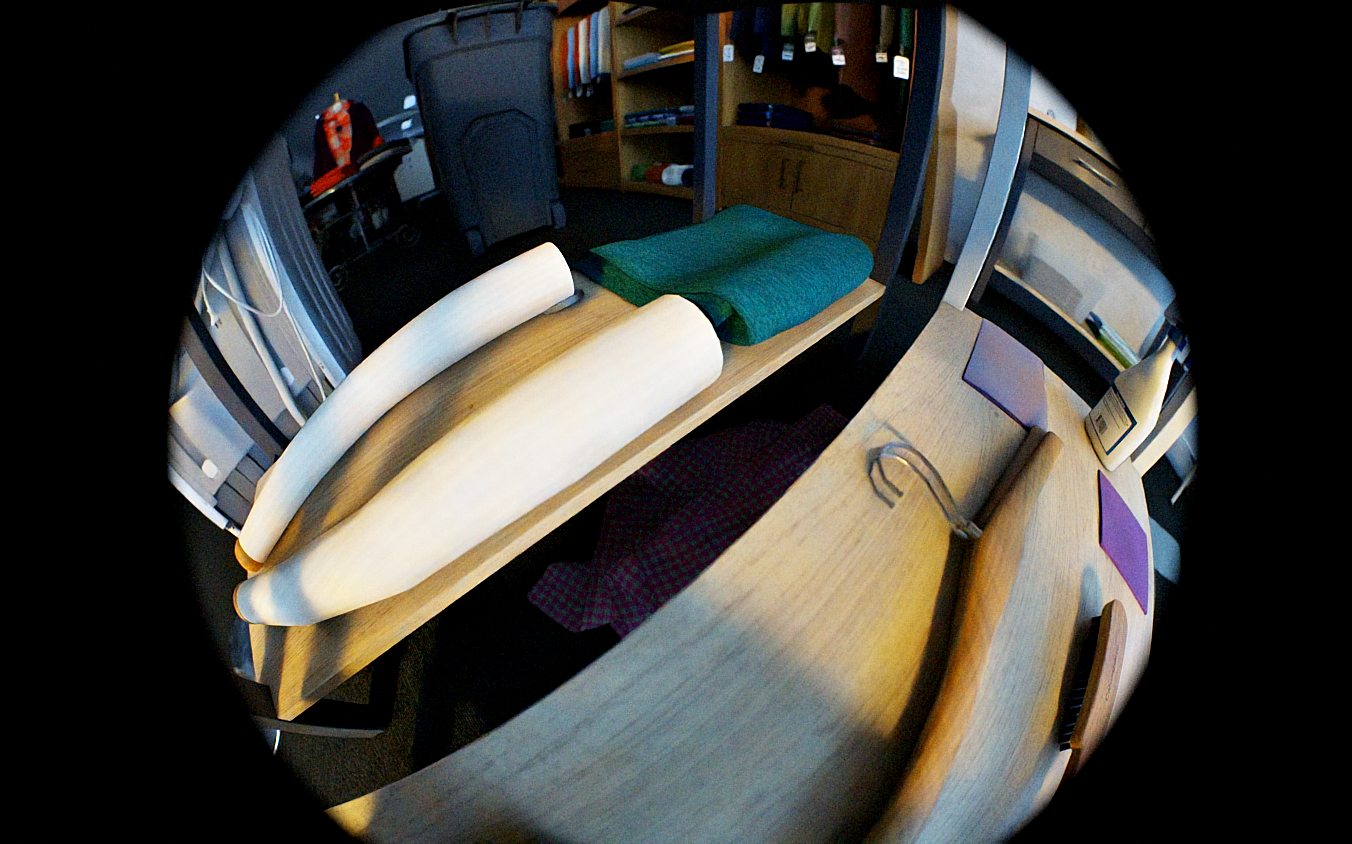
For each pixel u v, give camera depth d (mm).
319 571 122
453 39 361
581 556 396
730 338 335
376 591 142
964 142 791
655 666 143
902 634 144
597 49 1117
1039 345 822
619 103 1346
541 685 291
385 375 261
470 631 322
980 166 816
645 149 1708
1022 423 242
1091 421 230
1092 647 84
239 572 255
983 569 138
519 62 608
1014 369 307
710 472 472
